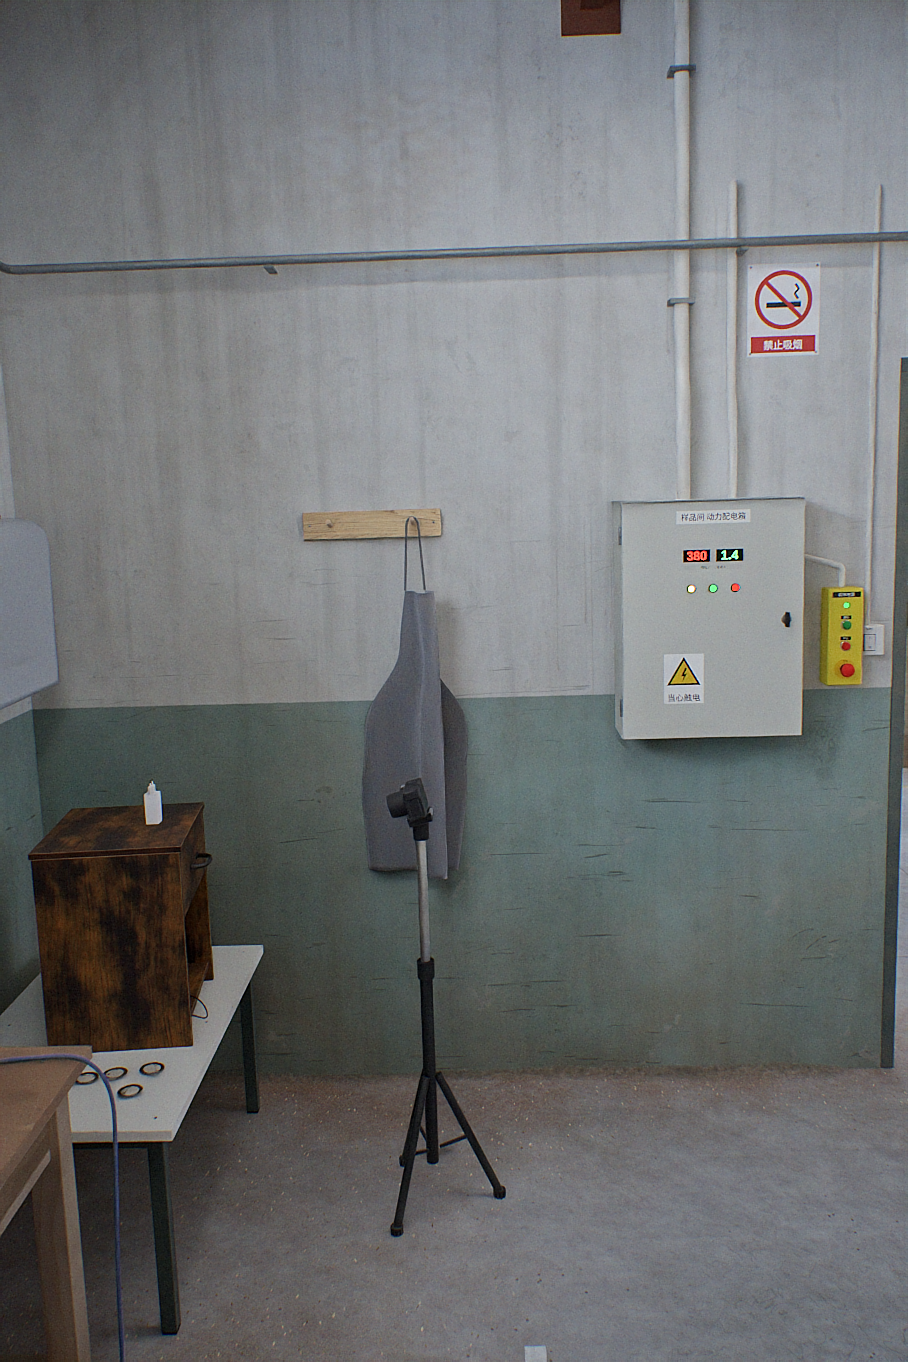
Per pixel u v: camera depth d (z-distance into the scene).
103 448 3.293
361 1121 3.307
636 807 3.414
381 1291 2.592
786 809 3.402
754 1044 3.519
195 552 3.332
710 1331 2.436
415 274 3.195
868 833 3.406
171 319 3.232
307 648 3.367
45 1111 1.886
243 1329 2.485
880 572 3.286
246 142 3.153
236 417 3.269
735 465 3.193
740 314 3.187
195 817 2.901
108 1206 2.940
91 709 3.413
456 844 3.442
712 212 3.148
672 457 3.253
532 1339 2.429
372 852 3.438
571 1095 3.415
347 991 3.529
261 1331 2.478
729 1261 2.656
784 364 3.205
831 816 3.401
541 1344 2.414
